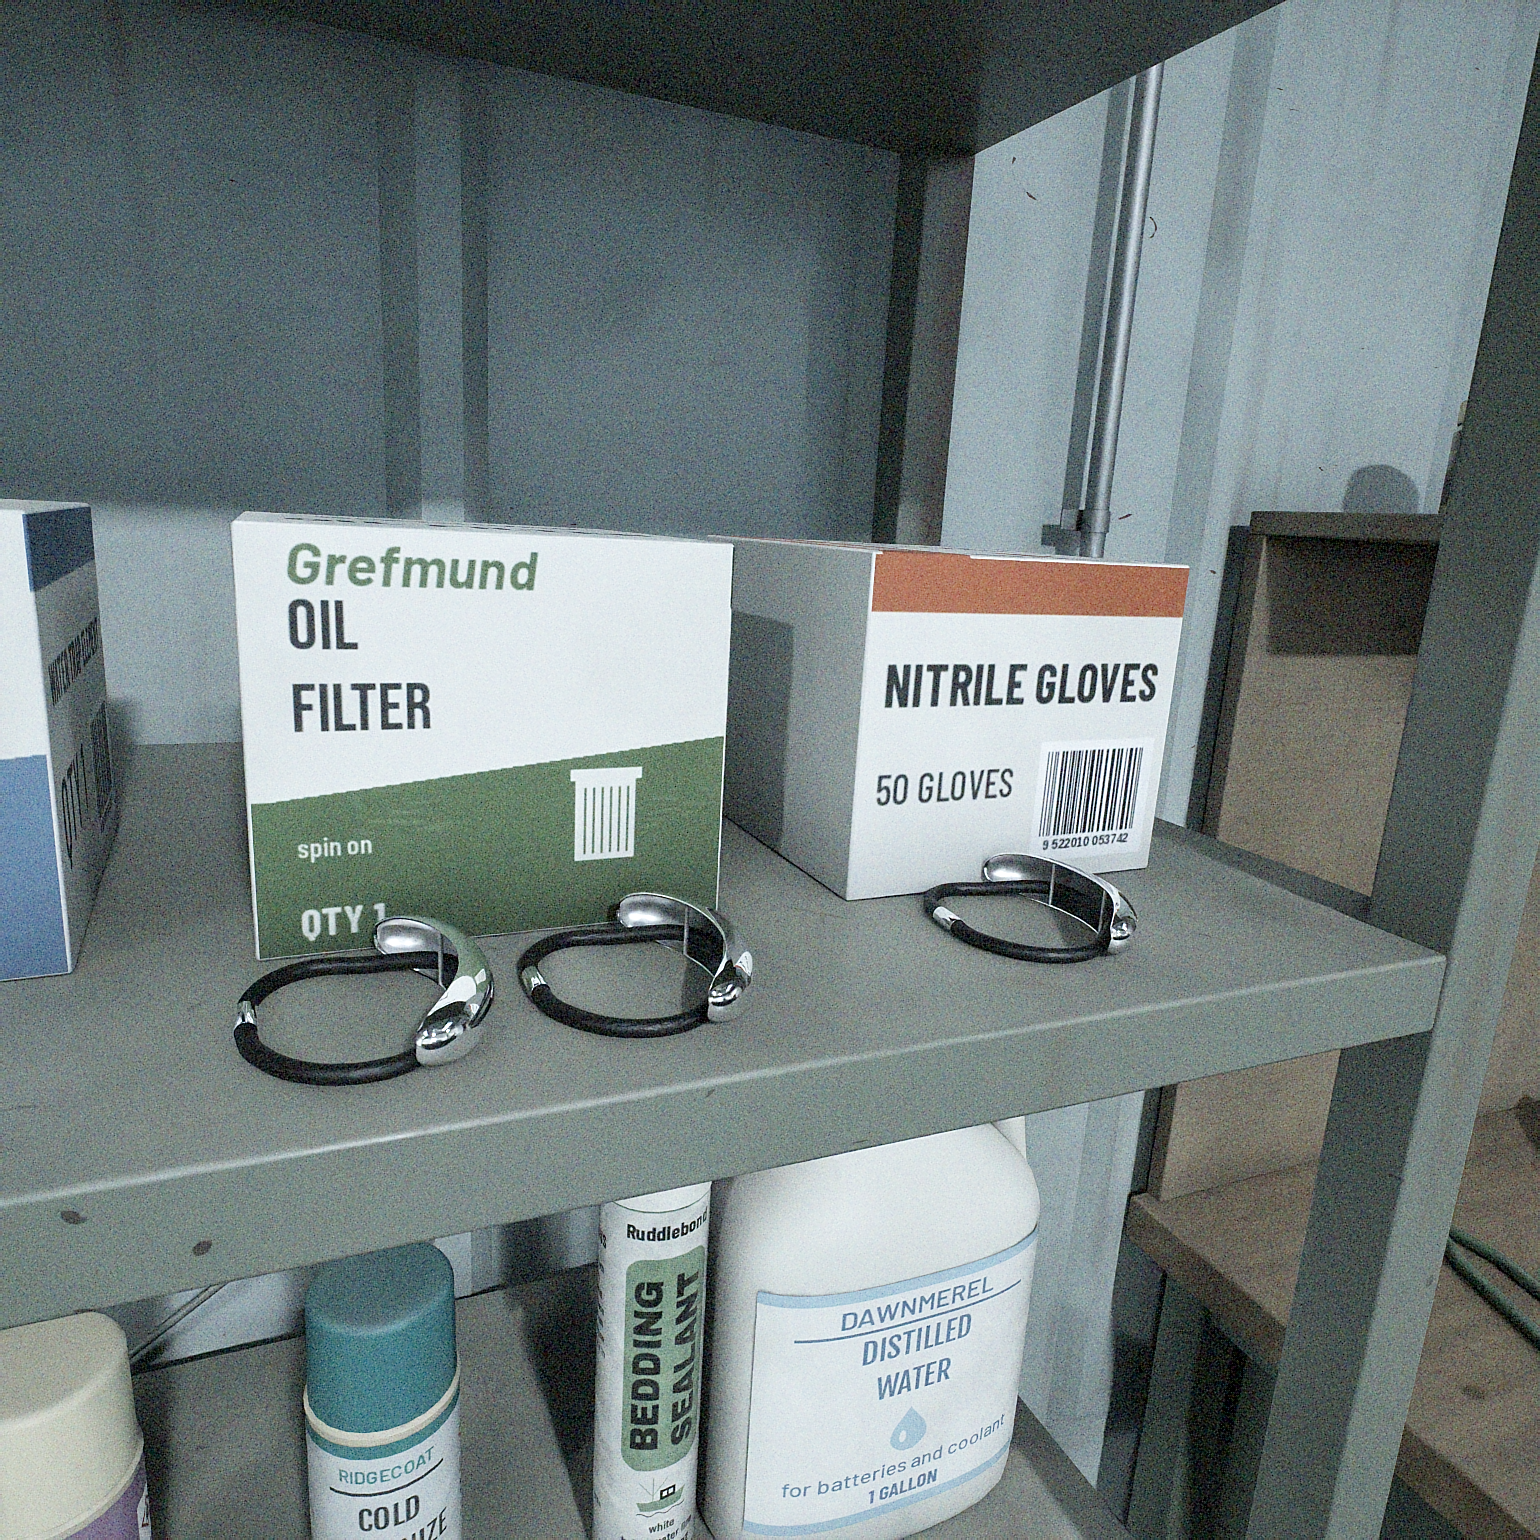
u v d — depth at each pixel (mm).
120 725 610
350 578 307
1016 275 772
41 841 295
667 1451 531
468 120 597
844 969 341
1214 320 839
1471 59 896
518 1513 587
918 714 395
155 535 596
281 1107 246
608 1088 262
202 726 627
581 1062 274
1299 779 955
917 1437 566
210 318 583
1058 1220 1023
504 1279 795
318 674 310
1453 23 879
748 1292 527
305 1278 732
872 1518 568
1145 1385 1137
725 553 353
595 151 641
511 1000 306
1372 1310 416
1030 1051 311
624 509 698
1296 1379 450
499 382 649
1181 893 434
